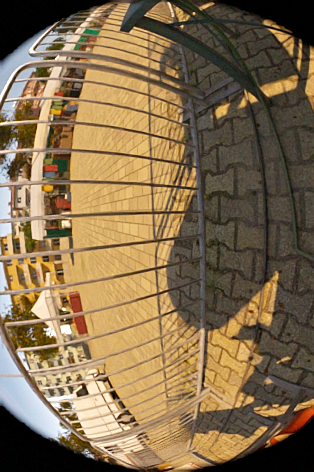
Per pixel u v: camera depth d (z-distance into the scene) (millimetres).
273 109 578
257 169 718
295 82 430
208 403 1050
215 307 1009
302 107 459
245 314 828
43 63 351
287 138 565
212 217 980
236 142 788
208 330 1063
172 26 233
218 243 964
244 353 814
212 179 958
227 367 916
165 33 258
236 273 874
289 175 596
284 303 644
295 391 474
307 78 368
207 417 1047
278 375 605
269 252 712
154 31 247
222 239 939
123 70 565
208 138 937
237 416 769
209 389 1008
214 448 874
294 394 479
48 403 387
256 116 661
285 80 468
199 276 1113
